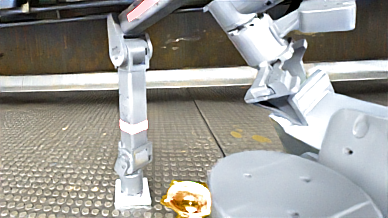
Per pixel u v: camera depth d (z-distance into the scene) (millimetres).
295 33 1526
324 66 1485
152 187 565
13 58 1871
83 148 792
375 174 98
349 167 108
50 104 1364
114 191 559
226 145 743
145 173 625
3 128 1021
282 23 264
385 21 1433
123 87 490
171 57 1671
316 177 93
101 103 1319
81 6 1250
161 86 1607
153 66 1697
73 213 494
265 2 255
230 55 1606
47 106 1326
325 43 1503
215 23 1602
